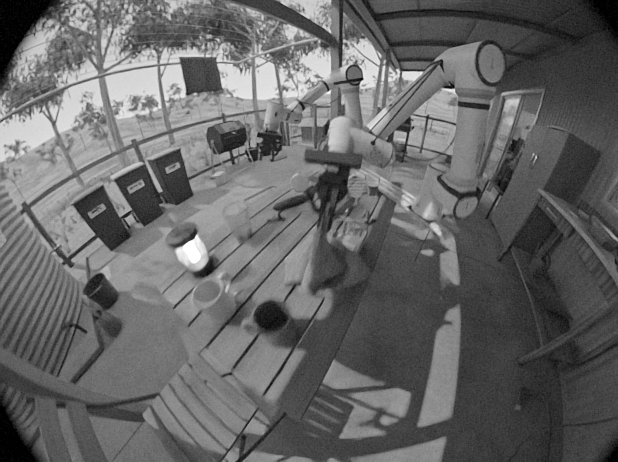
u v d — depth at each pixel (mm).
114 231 1559
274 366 327
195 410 380
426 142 6811
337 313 426
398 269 1445
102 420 374
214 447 304
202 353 901
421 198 690
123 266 1394
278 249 598
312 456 536
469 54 225
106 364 656
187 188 2471
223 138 2614
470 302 1147
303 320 412
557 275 904
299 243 620
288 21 596
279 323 397
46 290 508
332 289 453
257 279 503
